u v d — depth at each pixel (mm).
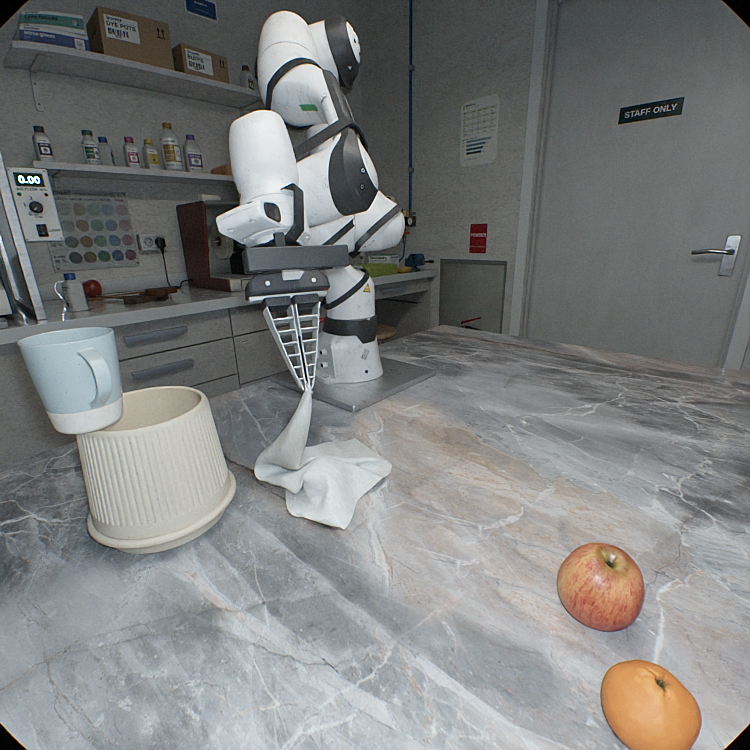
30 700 297
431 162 2207
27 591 397
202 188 1871
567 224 1870
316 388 877
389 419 755
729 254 1471
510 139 1890
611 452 623
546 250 1966
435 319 2467
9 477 593
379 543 453
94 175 1492
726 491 523
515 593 385
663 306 1694
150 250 1770
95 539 433
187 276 1836
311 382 543
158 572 419
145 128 1654
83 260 1589
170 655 334
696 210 1538
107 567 426
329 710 292
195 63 1566
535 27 1685
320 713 291
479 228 2112
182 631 354
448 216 2223
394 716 288
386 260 2279
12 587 401
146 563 430
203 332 1464
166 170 1570
